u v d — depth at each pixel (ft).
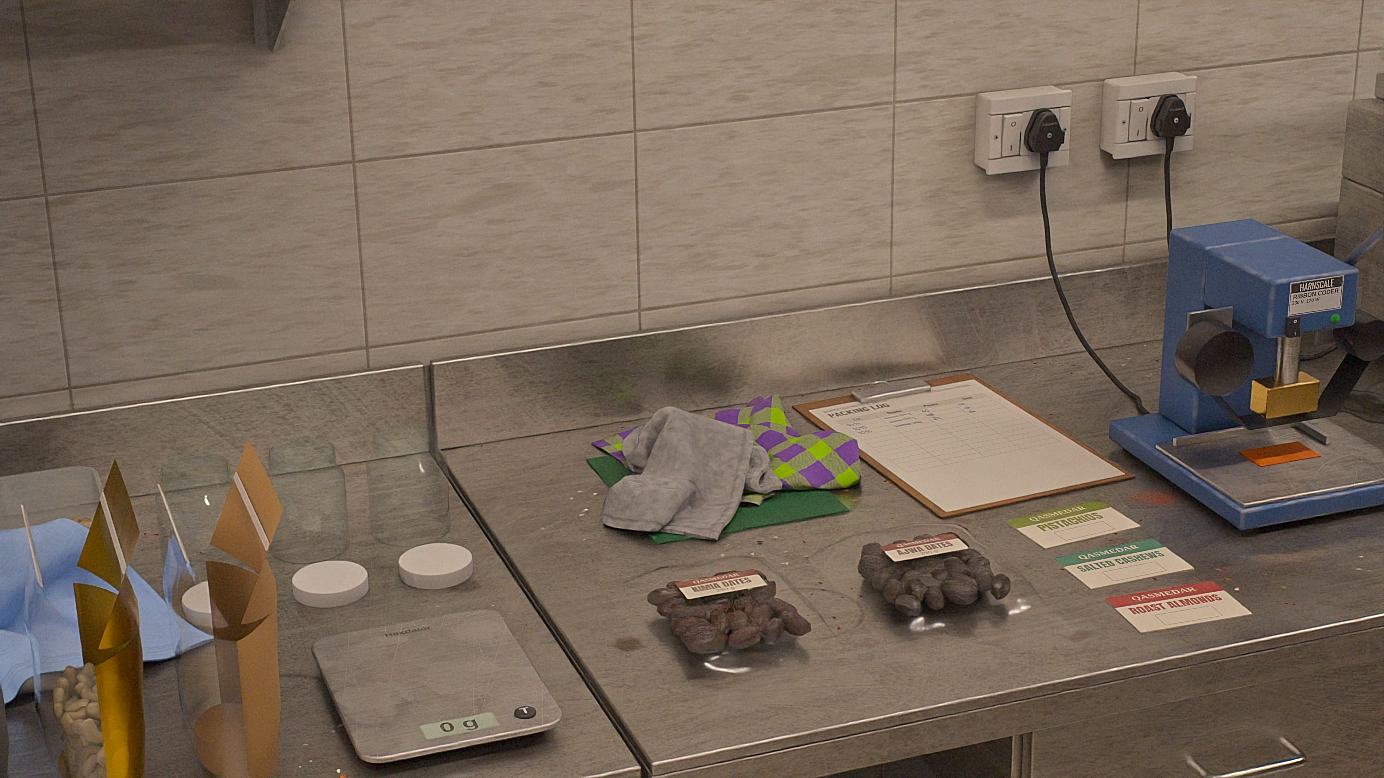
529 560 6.975
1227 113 8.551
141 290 7.300
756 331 8.087
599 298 7.886
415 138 7.452
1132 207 8.544
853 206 8.118
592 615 6.621
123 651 5.545
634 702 6.134
